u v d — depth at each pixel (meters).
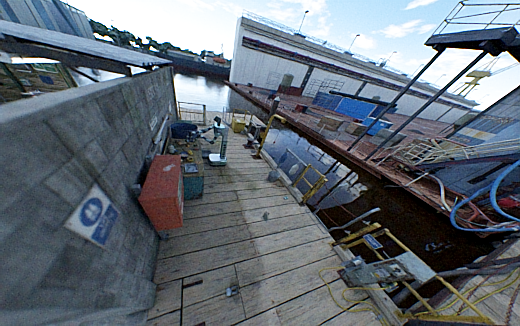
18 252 0.409
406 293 2.380
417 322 1.741
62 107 0.631
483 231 4.083
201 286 1.745
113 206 0.998
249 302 1.704
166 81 3.492
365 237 2.017
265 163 4.526
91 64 1.349
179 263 1.900
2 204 0.431
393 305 1.839
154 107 2.248
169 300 1.595
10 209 0.450
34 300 0.442
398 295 2.331
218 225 2.459
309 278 2.036
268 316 1.634
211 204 2.805
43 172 0.552
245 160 4.454
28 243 0.434
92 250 0.785
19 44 1.160
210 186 3.215
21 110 0.507
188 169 2.405
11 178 0.455
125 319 1.427
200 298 1.655
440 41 5.073
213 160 3.714
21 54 1.268
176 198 1.383
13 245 0.399
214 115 8.979
